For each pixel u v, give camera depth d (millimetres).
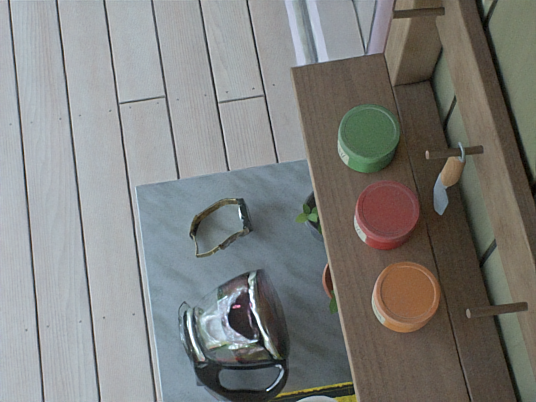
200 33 2724
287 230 1574
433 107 1247
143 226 1580
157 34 2750
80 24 2740
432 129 1236
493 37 989
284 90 2654
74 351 2395
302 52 2697
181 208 1591
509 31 937
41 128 2622
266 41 2711
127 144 2601
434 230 1185
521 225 919
